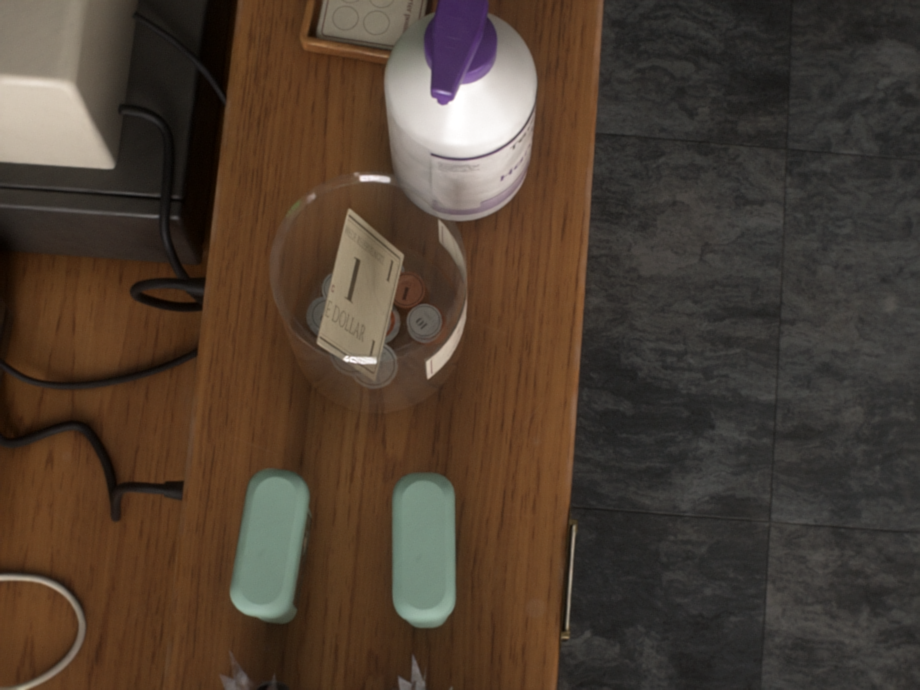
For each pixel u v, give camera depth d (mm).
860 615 2139
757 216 2235
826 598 2144
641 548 2157
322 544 1055
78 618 1223
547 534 1056
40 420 1253
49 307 1269
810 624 2138
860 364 2199
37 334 1265
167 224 1165
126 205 1170
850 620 2138
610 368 2199
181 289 1168
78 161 1160
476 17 900
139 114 1163
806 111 2262
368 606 1048
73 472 1246
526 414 1069
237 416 1070
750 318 2210
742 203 2239
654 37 2282
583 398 2192
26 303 1269
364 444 1066
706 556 2154
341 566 1053
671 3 2291
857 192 2241
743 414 2187
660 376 2197
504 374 1074
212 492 1061
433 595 964
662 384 2195
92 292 1271
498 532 1056
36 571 1233
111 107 1145
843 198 2240
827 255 2225
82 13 1051
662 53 2277
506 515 1058
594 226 2234
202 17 1196
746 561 2153
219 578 1051
